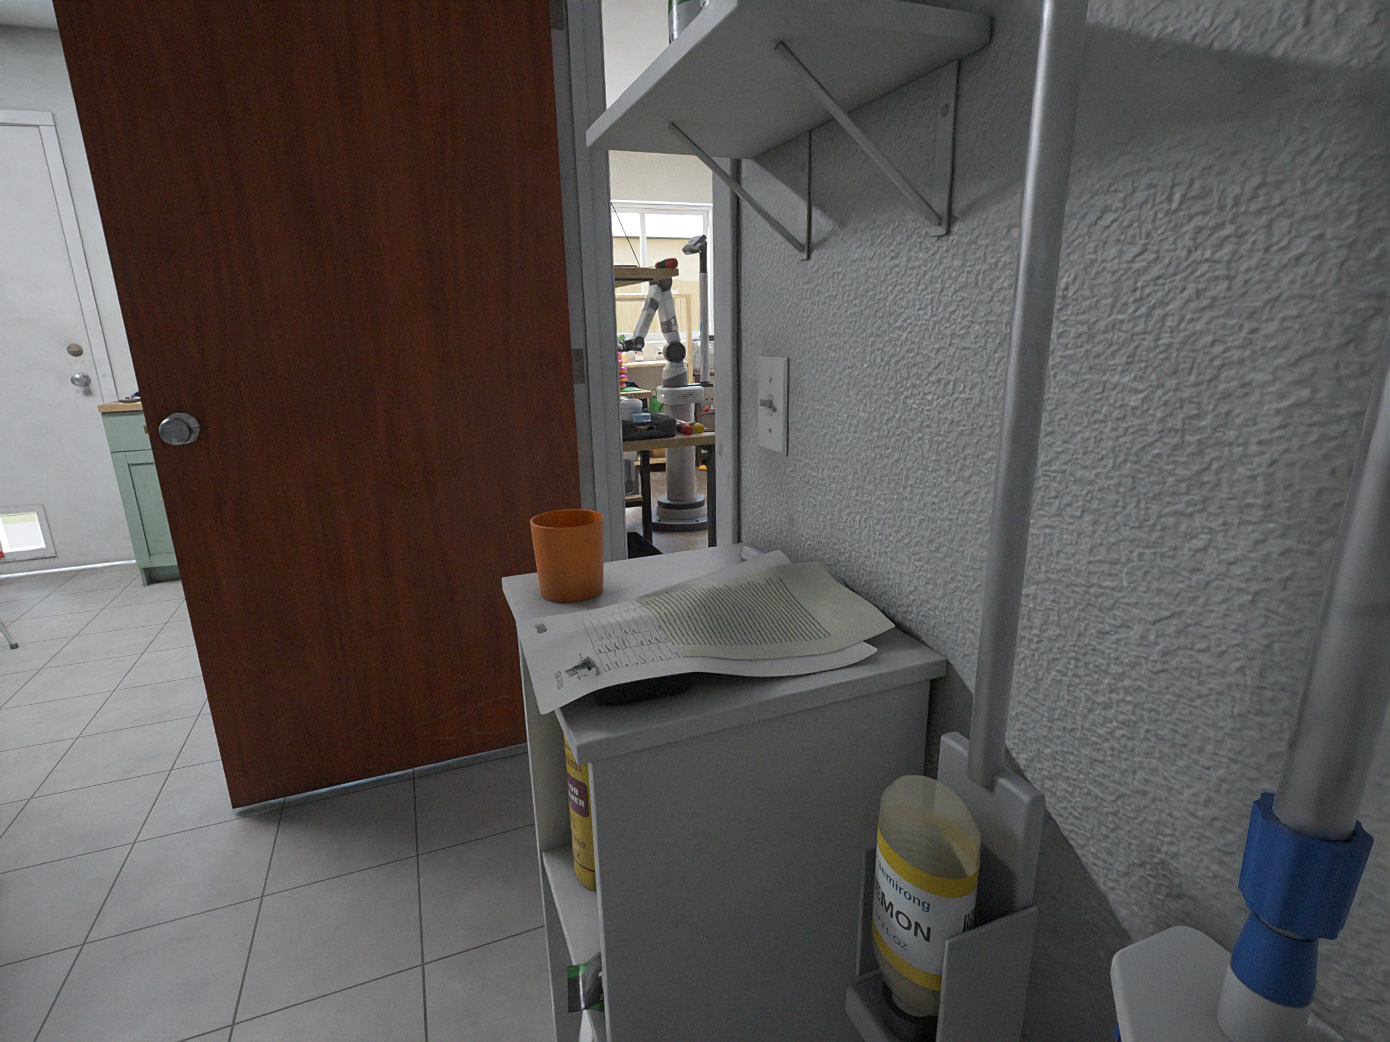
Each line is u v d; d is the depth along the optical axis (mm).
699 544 3779
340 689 1759
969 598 590
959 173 545
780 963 645
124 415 3144
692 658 583
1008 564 417
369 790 1815
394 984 1273
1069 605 499
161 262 1428
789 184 770
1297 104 343
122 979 1295
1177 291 405
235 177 1440
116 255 1400
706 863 585
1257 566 383
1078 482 480
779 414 840
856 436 711
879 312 654
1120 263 435
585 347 1826
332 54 1450
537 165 1641
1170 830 448
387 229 1560
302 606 1681
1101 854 499
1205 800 425
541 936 1367
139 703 2275
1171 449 419
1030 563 527
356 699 1779
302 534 1643
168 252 1429
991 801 457
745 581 745
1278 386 364
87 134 1341
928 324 597
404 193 1556
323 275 1537
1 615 3034
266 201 1468
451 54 1527
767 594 724
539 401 1770
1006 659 433
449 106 1548
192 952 1349
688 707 552
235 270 1477
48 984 1289
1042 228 369
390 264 1579
